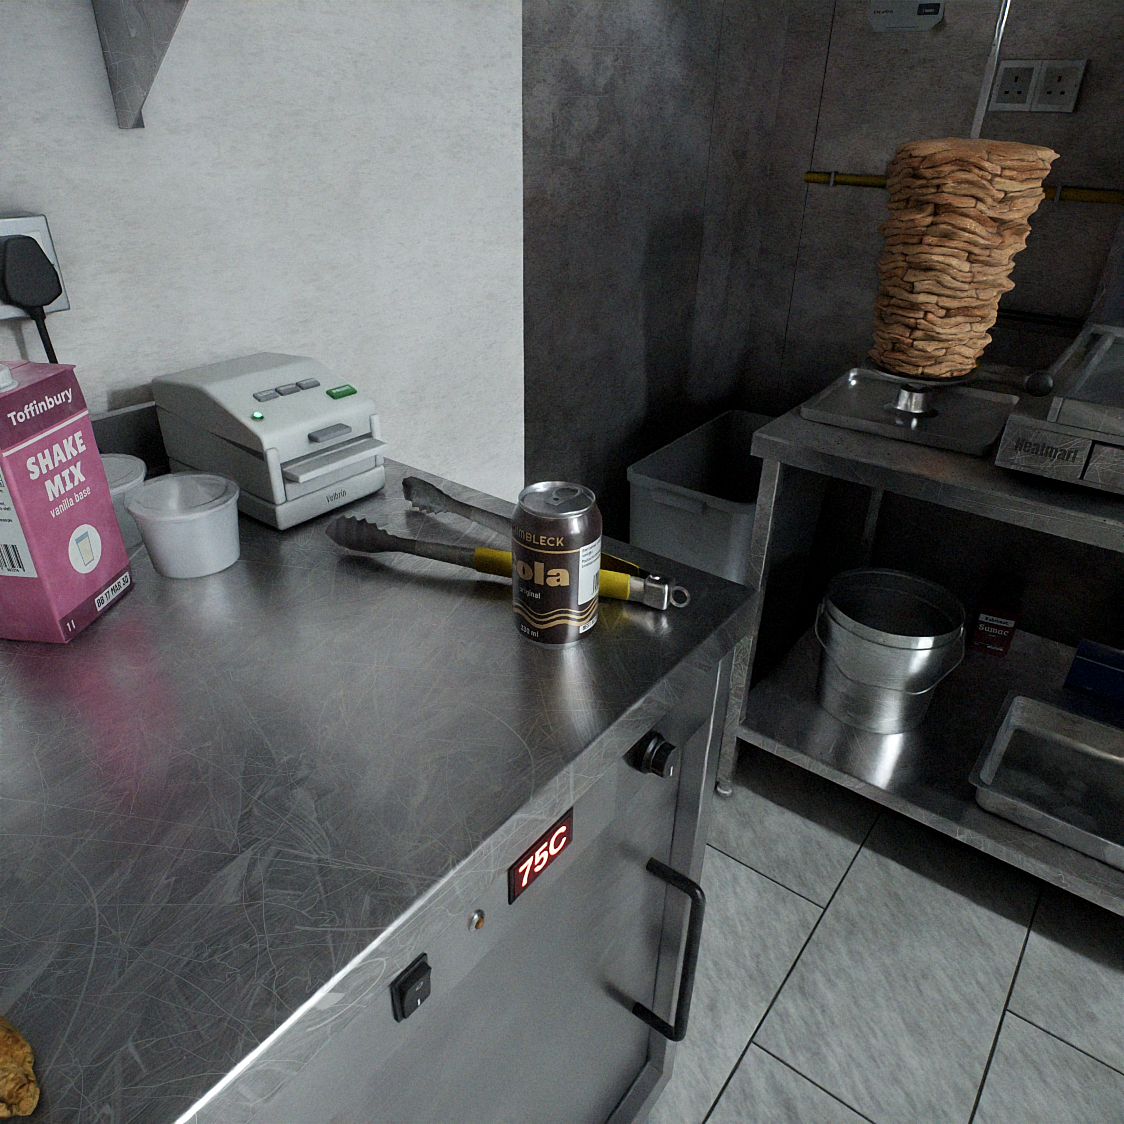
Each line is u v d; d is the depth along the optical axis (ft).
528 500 1.917
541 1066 2.449
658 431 6.192
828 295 6.389
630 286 5.291
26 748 1.692
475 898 1.531
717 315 6.369
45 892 1.389
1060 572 6.120
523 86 4.013
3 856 1.453
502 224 4.192
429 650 2.016
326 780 1.627
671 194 5.338
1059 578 6.140
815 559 7.334
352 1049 1.447
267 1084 1.203
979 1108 3.891
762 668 6.458
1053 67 4.933
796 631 7.396
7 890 1.391
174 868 1.436
